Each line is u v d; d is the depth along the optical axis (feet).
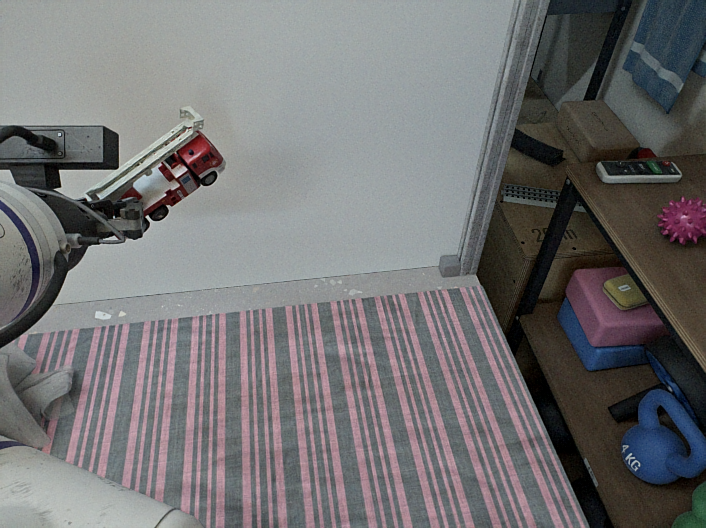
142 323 2.811
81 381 2.569
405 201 2.763
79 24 1.950
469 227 2.850
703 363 2.312
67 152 1.397
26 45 1.974
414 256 3.059
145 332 2.772
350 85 2.270
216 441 2.373
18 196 1.209
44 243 1.206
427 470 2.302
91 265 2.738
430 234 2.956
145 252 2.732
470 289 3.021
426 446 2.376
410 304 2.936
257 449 2.351
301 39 2.105
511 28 2.172
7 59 1.997
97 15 1.939
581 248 3.933
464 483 2.268
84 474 1.001
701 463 2.824
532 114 5.843
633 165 3.152
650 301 2.641
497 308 4.480
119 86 2.125
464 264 3.023
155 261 2.785
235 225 2.700
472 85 2.360
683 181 3.140
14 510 0.872
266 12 2.016
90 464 2.295
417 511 2.186
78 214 1.442
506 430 2.437
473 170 2.691
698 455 2.821
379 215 2.802
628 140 4.477
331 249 2.919
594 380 3.701
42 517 0.873
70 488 0.941
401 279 3.069
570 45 5.861
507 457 2.350
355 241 2.905
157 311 2.874
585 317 3.610
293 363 2.658
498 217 4.296
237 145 2.386
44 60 2.018
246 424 2.431
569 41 5.874
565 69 5.995
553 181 4.483
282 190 2.594
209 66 2.124
